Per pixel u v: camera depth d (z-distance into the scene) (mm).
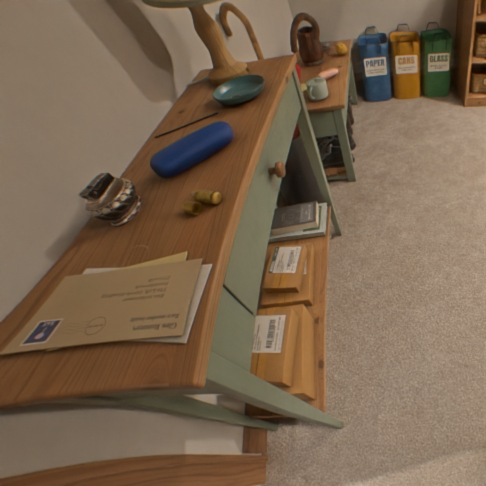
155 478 495
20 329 325
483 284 1257
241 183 450
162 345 310
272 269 978
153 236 401
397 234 1405
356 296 1246
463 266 1305
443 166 1649
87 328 315
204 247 384
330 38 1846
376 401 1029
